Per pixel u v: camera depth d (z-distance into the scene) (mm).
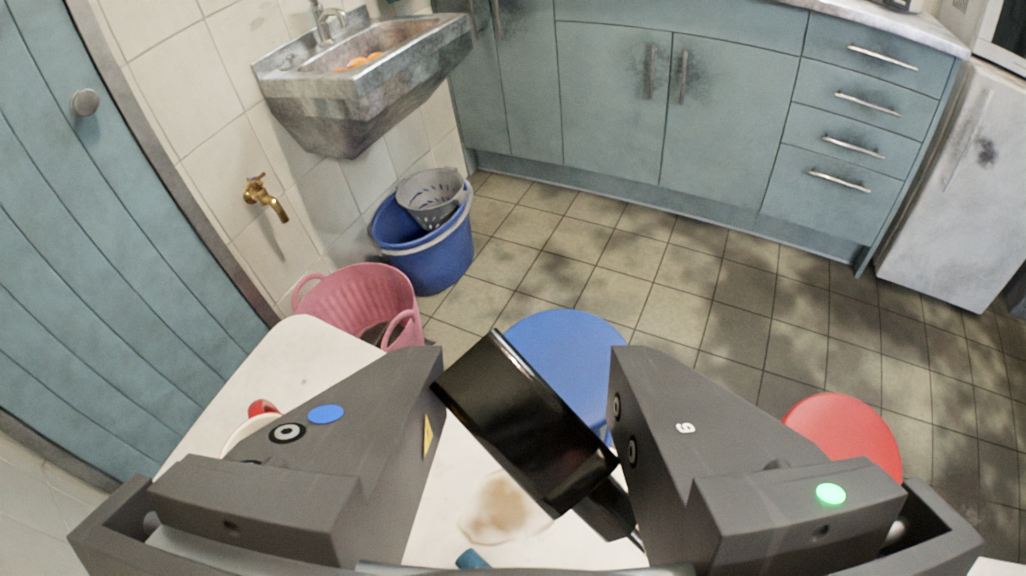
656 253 1473
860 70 850
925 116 812
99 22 523
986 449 788
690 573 54
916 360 1037
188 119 784
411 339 1126
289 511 52
